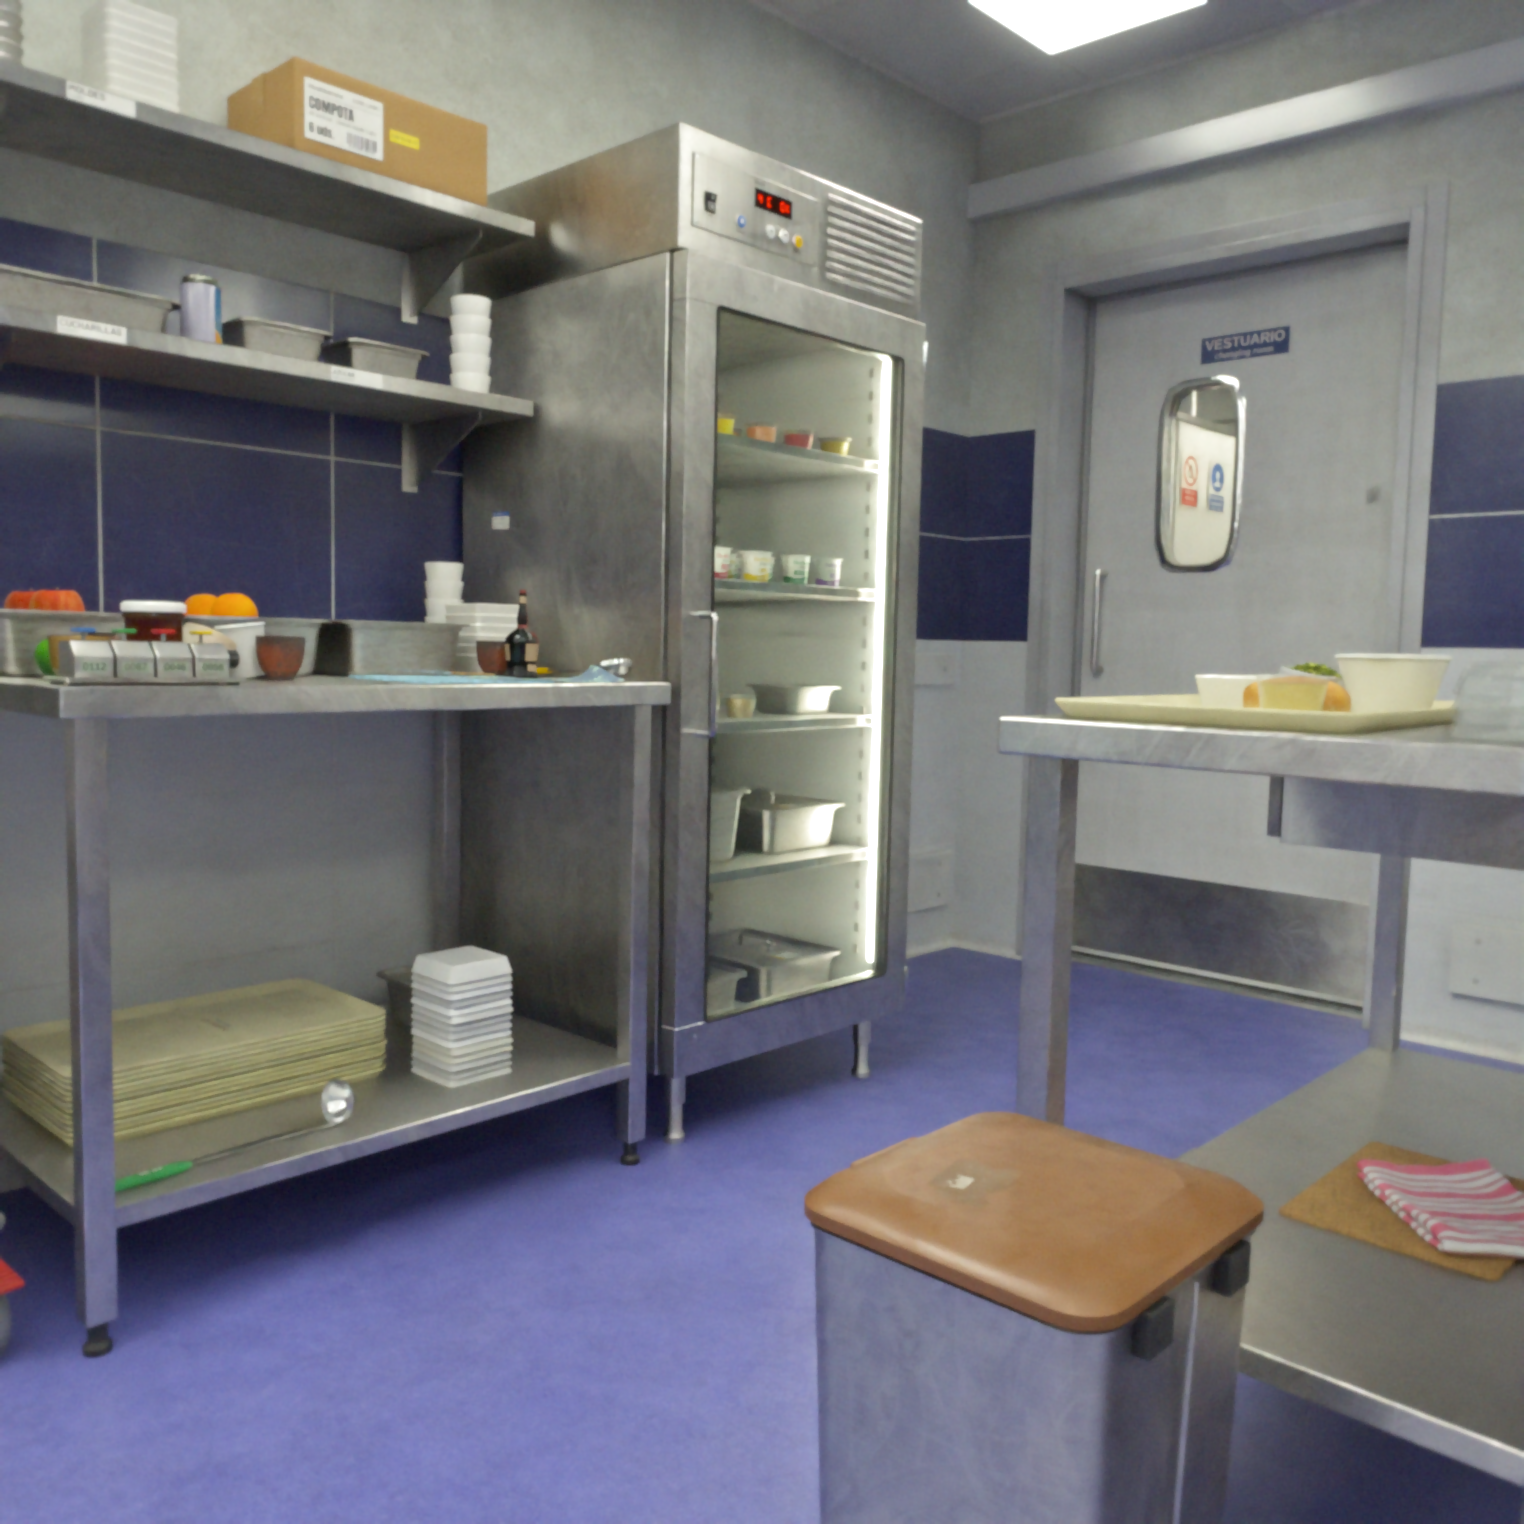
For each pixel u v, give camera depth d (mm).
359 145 2345
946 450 4158
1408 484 3327
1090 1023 3461
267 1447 1577
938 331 4084
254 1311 1894
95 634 1945
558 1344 1823
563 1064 2407
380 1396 1689
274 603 2590
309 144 2280
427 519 2825
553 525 2647
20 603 2097
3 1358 1758
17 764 2276
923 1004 3611
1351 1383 1220
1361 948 3626
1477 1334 1314
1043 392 4038
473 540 2839
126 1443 1579
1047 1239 1033
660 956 2495
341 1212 2227
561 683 2226
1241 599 3818
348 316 2660
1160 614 3992
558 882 2687
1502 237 3167
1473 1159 1776
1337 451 3614
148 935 2459
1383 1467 1585
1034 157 4031
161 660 1774
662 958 2499
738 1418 1657
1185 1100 2877
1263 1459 1596
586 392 2557
